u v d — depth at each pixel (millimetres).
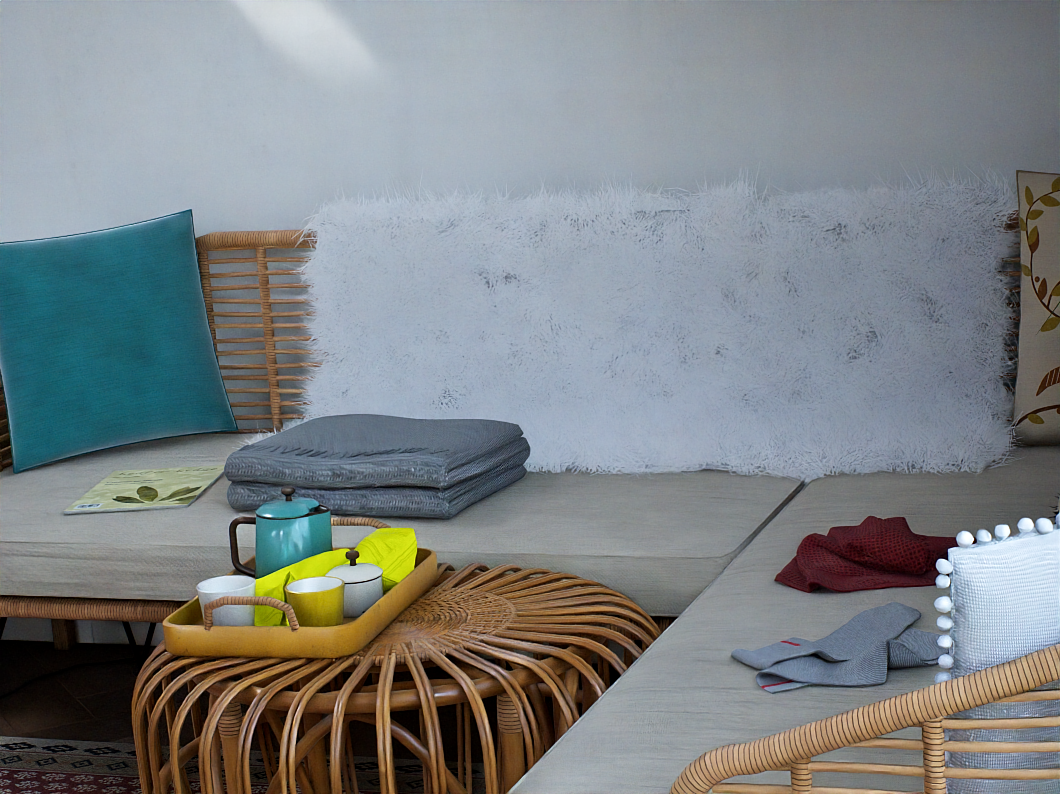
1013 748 2157
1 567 3913
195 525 3858
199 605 3295
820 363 4093
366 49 4414
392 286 4364
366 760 4063
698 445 3987
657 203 4234
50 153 4683
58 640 4841
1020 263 3971
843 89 4131
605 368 4265
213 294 4627
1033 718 2153
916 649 2940
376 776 3982
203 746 3017
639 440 4078
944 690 2153
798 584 3270
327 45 4439
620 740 2737
